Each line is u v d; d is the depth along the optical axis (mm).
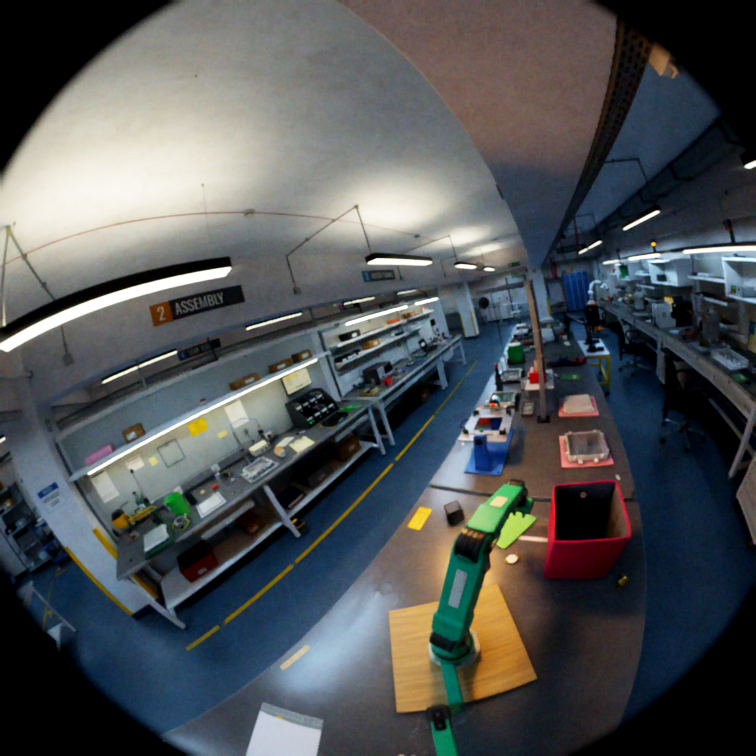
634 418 2062
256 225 1880
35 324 310
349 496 2695
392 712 258
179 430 1943
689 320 1832
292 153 1093
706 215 769
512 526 907
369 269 4413
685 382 1693
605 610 347
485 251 7333
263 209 1655
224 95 452
